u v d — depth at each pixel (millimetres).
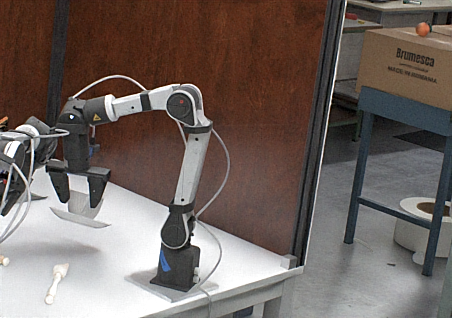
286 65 2713
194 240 2822
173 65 2968
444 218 5594
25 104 3234
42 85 3262
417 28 5361
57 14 3217
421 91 5170
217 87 2872
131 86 3085
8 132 2269
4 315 2264
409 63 5197
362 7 7627
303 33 2668
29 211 2872
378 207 5460
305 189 2681
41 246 2650
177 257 2476
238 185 2863
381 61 5300
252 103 2800
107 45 3130
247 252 2788
